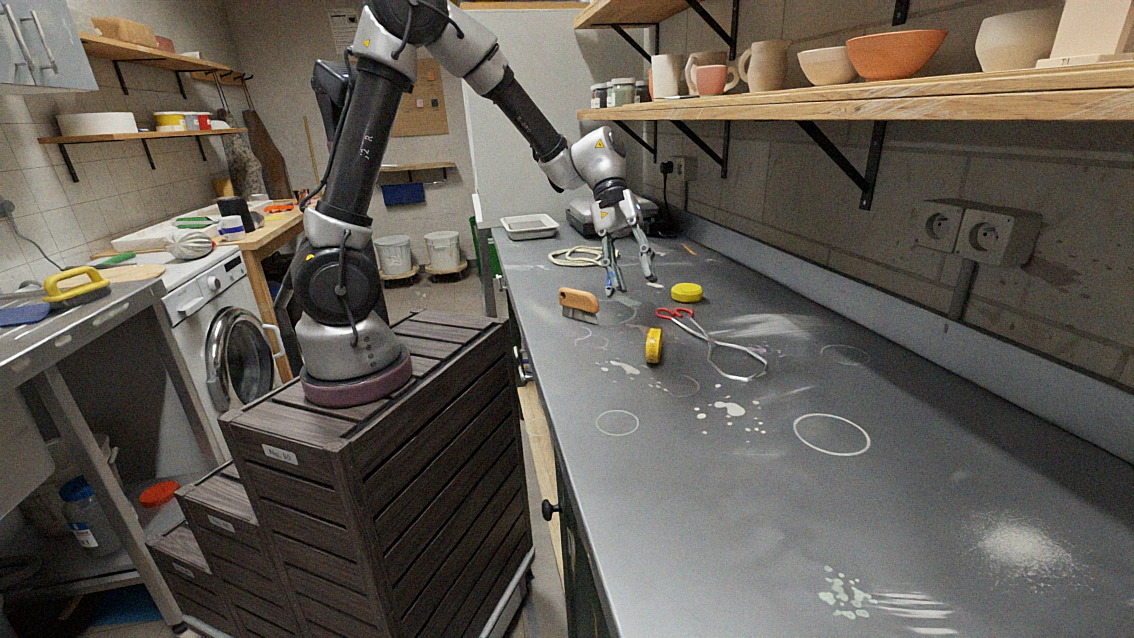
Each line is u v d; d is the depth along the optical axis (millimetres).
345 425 737
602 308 1072
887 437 618
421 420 845
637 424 669
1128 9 370
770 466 579
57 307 1191
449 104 3963
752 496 536
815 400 702
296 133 3808
